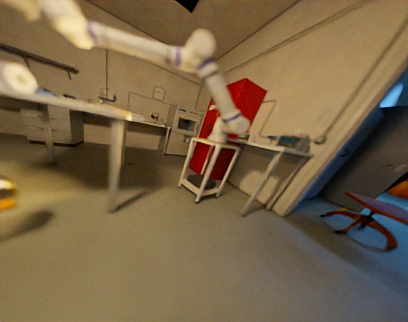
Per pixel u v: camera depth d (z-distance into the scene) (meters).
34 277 0.488
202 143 2.114
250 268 0.700
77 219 0.785
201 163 2.084
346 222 1.508
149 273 0.579
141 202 1.083
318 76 1.182
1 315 0.389
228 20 1.779
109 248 0.652
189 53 0.675
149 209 1.015
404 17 0.821
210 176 1.953
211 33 2.062
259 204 1.508
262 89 1.576
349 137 1.020
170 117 3.074
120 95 2.648
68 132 2.078
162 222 0.905
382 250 1.109
